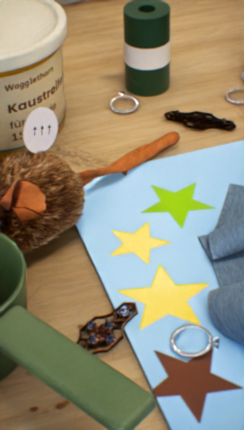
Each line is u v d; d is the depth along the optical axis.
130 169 0.493
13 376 0.378
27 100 0.493
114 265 0.431
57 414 0.361
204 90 0.573
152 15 0.534
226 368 0.375
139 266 0.430
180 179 0.488
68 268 0.435
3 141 0.505
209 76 0.588
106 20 0.663
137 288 0.417
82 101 0.566
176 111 0.541
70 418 0.359
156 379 0.371
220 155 0.506
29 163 0.425
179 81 0.584
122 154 0.515
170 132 0.513
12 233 0.416
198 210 0.465
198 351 0.383
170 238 0.447
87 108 0.559
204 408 0.358
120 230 0.453
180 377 0.371
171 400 0.361
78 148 0.522
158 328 0.395
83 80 0.589
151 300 0.410
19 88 0.485
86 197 0.477
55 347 0.332
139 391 0.313
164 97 0.567
